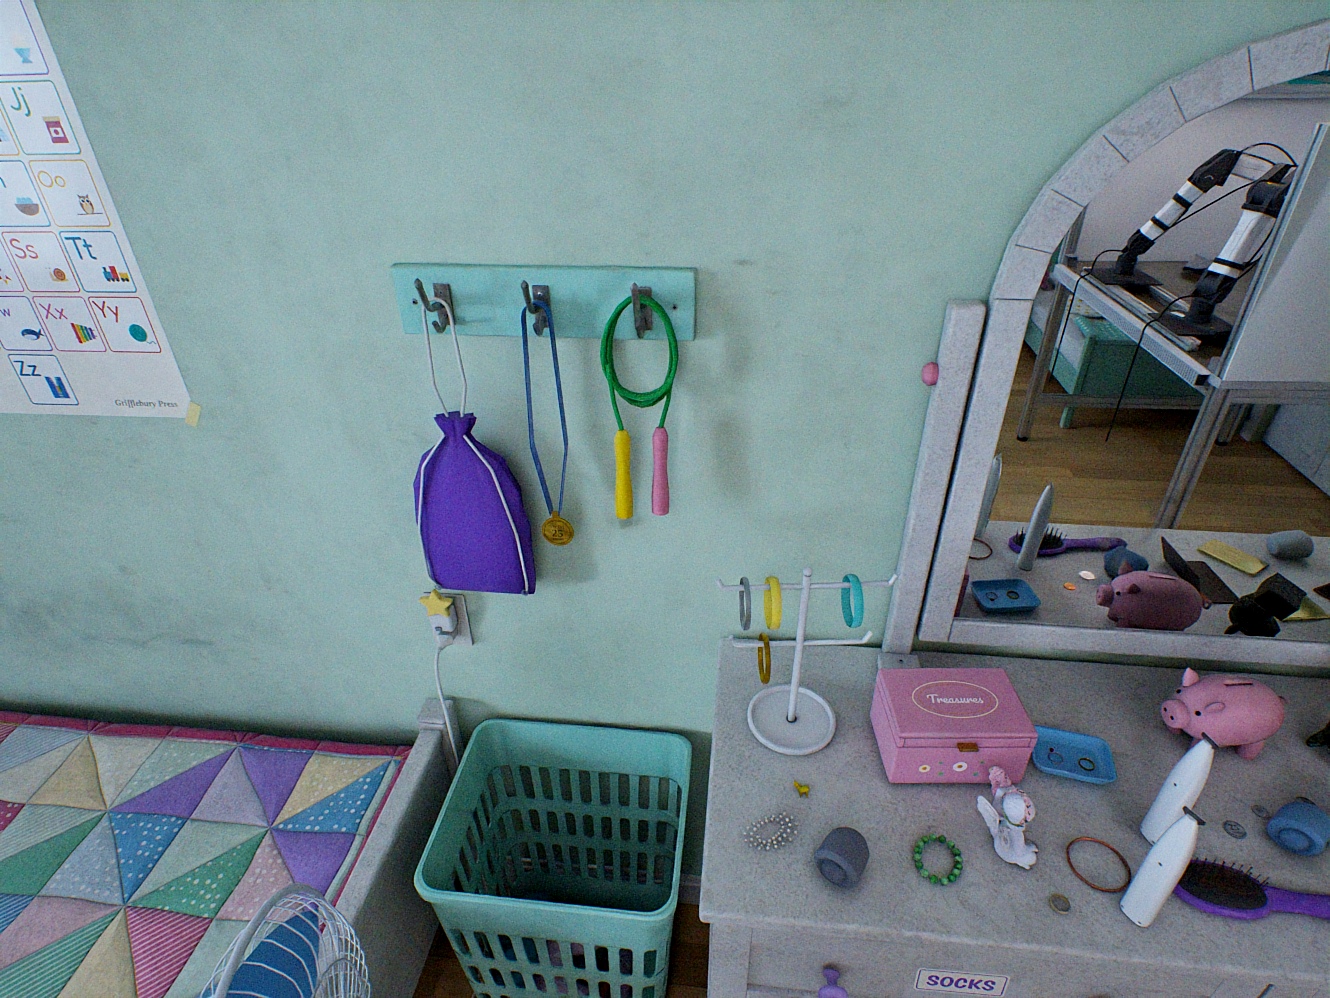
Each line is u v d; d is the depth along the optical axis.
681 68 0.819
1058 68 0.779
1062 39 0.766
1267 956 0.793
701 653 1.275
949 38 0.777
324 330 1.036
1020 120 0.808
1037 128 0.810
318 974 0.633
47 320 1.078
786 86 0.817
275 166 0.925
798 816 0.942
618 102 0.844
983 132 0.818
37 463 1.222
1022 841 0.858
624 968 1.506
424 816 1.308
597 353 1.007
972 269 0.895
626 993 1.465
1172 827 0.759
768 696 1.102
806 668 1.157
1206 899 0.833
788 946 0.872
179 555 1.295
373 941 1.139
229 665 1.433
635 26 0.803
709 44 0.804
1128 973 0.822
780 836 0.919
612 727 1.400
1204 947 0.802
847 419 1.016
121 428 1.165
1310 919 0.825
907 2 0.765
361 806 1.296
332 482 1.173
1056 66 0.779
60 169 0.958
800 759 1.014
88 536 1.296
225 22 0.847
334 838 1.247
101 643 1.443
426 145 0.892
